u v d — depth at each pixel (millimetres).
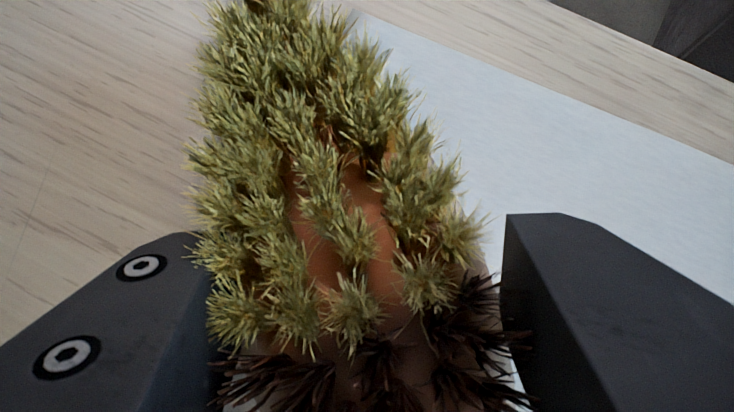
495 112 133
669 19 591
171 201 129
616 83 135
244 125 89
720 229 125
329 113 92
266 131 96
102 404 57
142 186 130
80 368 63
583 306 69
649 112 133
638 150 130
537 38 138
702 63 503
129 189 130
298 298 90
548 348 74
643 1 979
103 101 135
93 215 128
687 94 134
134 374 61
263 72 91
